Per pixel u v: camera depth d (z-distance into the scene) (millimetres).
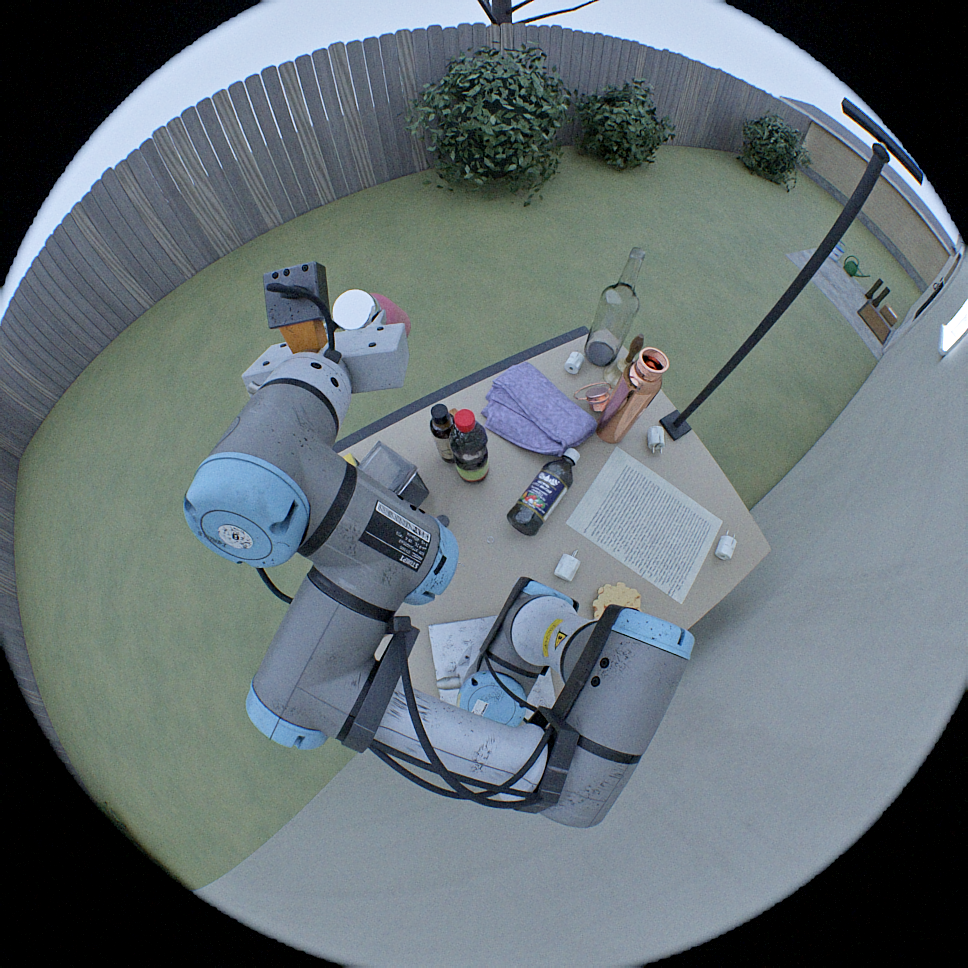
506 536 667
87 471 1664
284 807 1022
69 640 1162
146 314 2265
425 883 272
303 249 2357
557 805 167
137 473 1655
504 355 1886
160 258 1998
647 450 728
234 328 2054
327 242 2369
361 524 177
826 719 226
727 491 692
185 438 1737
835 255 2528
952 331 626
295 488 146
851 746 157
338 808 615
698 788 277
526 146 2051
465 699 377
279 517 133
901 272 3090
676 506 682
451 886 257
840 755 160
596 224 2402
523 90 1559
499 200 2531
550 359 813
